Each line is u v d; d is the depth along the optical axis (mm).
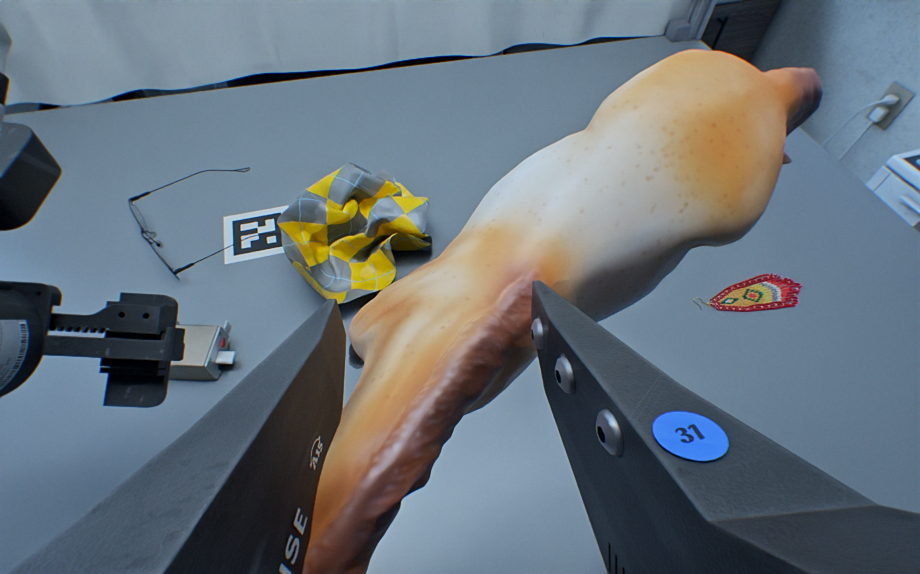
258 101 727
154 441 422
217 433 62
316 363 80
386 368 97
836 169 669
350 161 651
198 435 62
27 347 225
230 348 478
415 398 87
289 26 720
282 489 68
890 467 426
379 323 119
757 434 55
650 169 111
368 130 692
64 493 395
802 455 430
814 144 701
